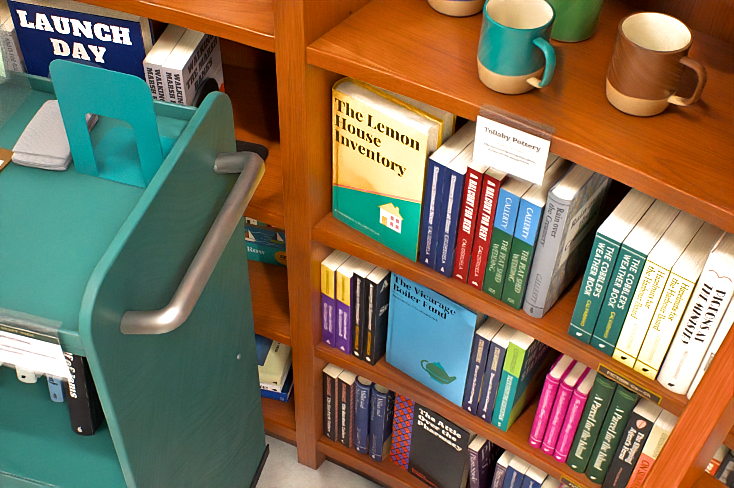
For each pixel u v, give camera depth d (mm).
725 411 579
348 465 1884
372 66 1141
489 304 1307
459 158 1215
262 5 1225
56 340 935
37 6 1313
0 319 945
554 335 1272
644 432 1300
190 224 1112
